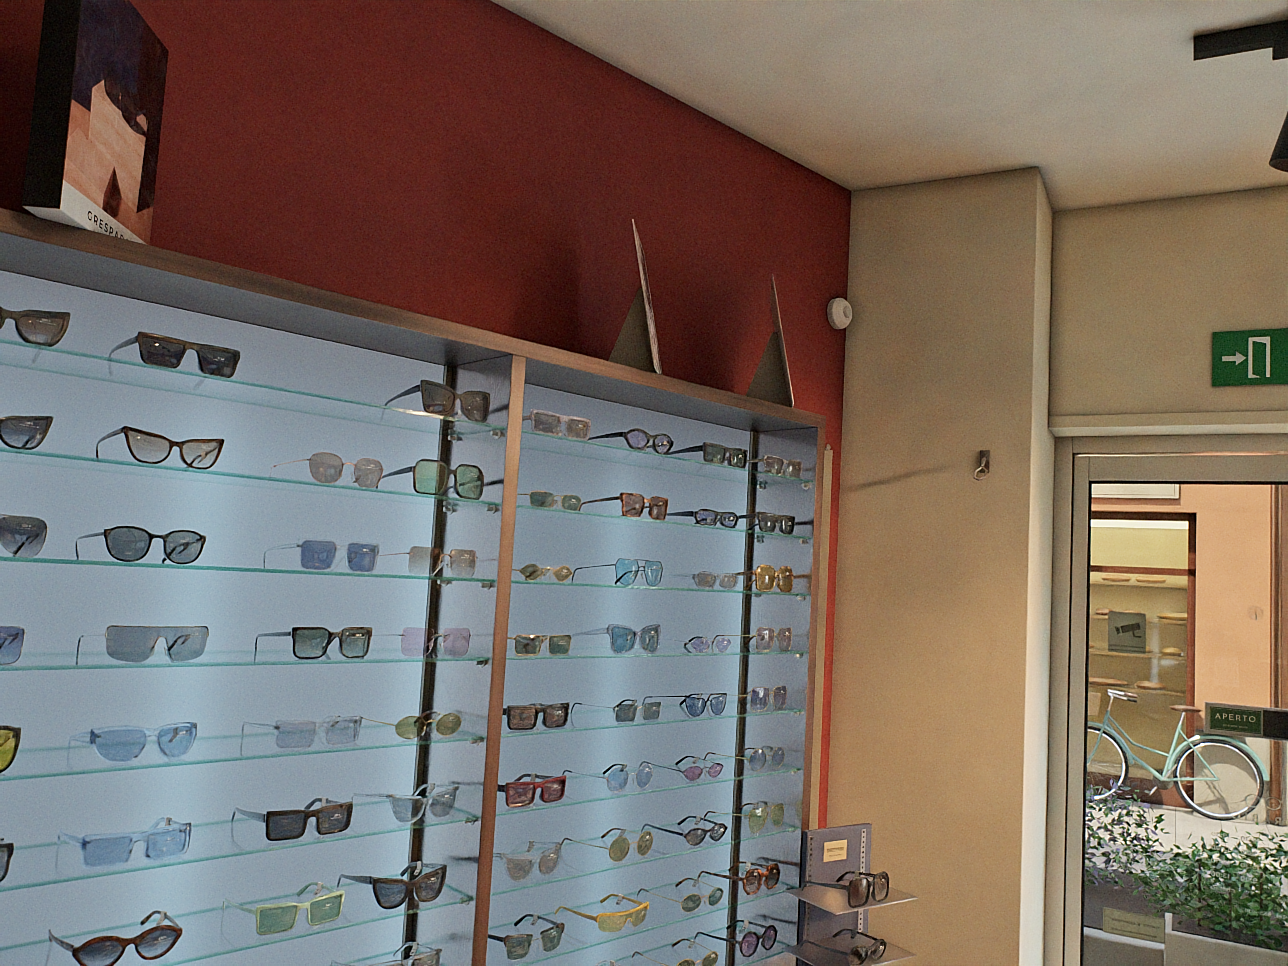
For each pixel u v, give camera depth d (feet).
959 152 8.478
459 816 5.644
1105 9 6.313
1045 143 8.220
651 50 7.112
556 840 6.671
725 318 8.151
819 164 8.878
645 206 7.547
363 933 5.693
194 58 5.268
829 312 9.099
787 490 7.866
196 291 4.724
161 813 4.958
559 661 6.722
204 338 5.153
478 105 6.513
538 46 6.868
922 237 9.070
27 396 4.596
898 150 8.506
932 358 8.918
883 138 8.295
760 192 8.498
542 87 6.885
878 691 8.849
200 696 5.100
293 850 5.420
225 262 5.357
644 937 7.208
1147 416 9.059
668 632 7.445
